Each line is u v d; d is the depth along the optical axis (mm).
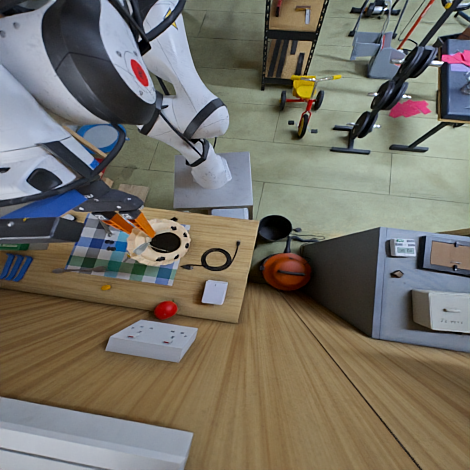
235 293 507
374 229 600
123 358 286
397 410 250
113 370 257
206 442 176
